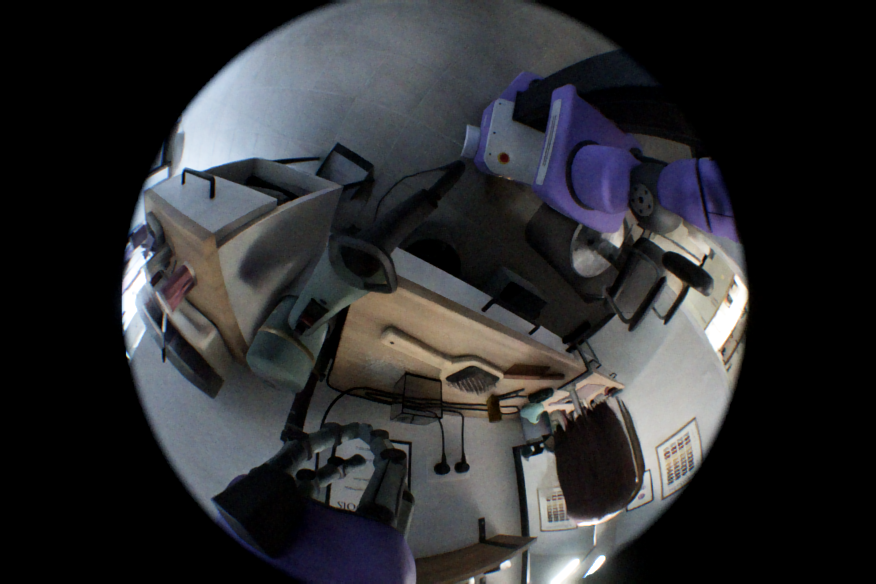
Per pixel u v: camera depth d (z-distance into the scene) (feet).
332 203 1.379
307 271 0.801
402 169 2.404
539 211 2.782
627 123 0.353
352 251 0.269
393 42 0.812
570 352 1.605
